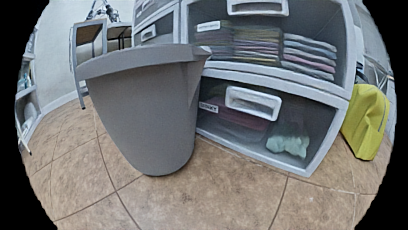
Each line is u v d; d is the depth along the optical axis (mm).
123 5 1059
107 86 114
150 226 143
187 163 322
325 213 95
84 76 89
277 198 198
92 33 704
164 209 189
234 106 317
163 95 153
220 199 219
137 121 150
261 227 140
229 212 187
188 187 250
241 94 287
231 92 303
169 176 276
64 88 791
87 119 513
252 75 255
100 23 540
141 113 147
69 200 88
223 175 283
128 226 125
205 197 225
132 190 217
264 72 235
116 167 271
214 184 259
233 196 224
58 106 732
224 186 252
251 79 260
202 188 248
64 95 809
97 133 408
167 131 185
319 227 70
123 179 240
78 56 858
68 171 174
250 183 253
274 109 246
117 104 129
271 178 256
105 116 140
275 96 241
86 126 444
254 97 269
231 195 227
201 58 150
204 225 161
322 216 94
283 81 215
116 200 176
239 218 171
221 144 398
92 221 87
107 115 138
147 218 159
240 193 230
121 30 962
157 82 139
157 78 136
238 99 326
